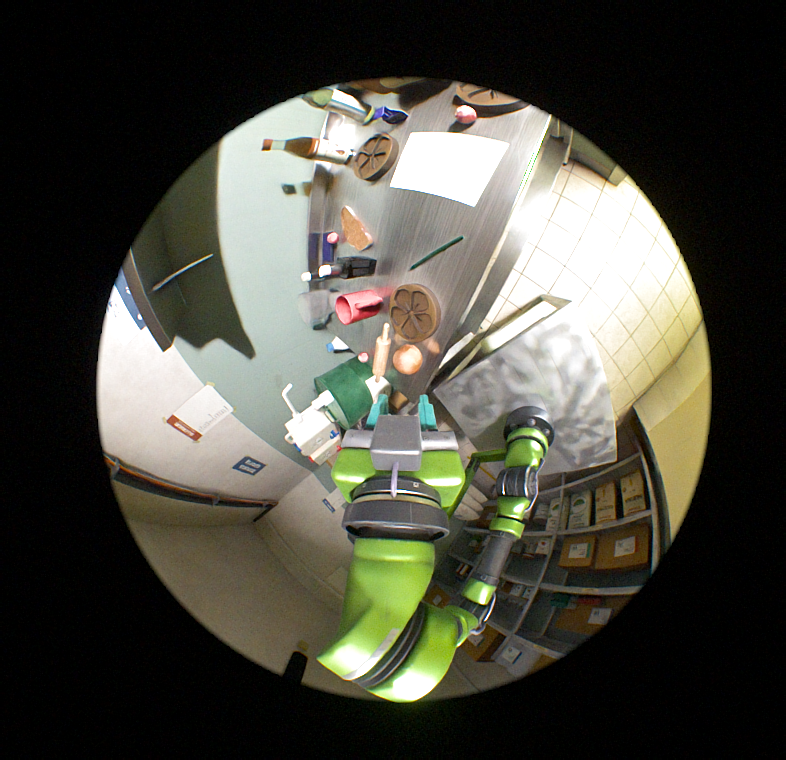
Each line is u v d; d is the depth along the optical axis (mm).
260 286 352
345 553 1286
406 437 97
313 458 1036
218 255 165
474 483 1748
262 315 427
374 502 71
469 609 97
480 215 151
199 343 253
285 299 468
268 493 1143
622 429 479
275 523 1222
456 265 233
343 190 225
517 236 436
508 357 375
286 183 150
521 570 767
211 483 466
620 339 372
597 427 245
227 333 339
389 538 60
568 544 460
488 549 195
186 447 288
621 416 476
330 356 907
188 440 297
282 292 438
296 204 232
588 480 659
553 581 391
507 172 72
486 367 436
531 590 366
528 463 293
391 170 149
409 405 1056
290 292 466
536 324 291
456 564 1398
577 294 483
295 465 1332
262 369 562
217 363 351
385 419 112
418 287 284
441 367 630
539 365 323
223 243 154
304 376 826
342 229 318
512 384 403
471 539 1664
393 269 316
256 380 560
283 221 250
